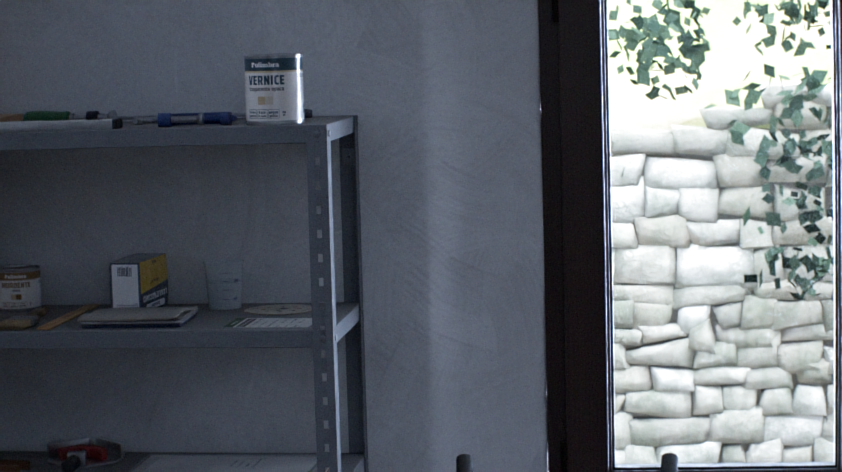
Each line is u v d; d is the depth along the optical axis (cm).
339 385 372.6
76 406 378.9
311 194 334.8
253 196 370.7
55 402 379.3
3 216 376.7
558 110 380.7
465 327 374.4
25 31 372.4
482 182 374.2
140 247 374.2
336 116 363.1
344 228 369.1
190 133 336.3
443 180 368.8
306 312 358.1
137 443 378.3
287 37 366.5
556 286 384.3
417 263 368.2
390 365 371.1
